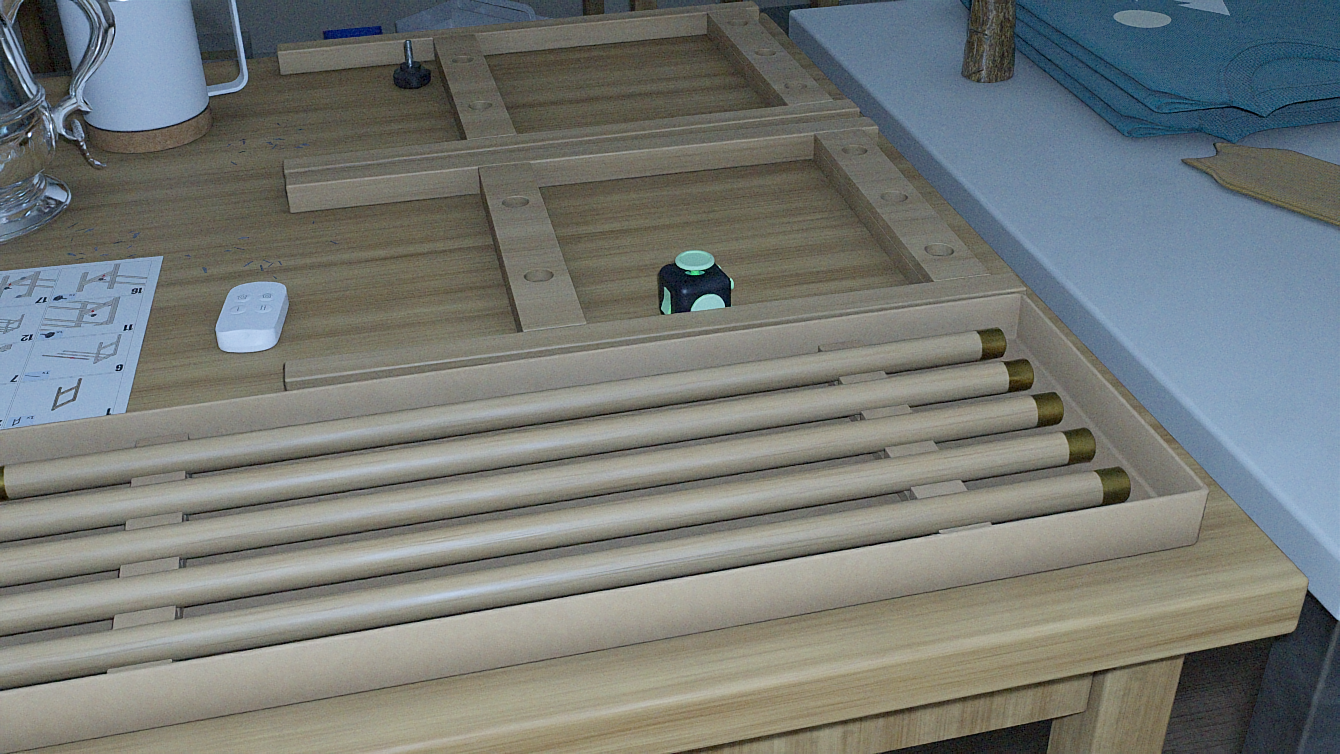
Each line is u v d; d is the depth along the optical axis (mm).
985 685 595
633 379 704
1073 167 977
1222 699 1598
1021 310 767
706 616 581
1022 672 596
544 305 780
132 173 987
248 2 2893
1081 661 601
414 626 548
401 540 599
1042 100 1083
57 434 672
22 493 646
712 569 599
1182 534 624
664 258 869
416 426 679
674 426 676
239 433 668
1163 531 620
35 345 789
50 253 885
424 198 943
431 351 740
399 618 571
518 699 556
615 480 643
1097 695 670
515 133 987
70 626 589
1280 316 802
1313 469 678
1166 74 1022
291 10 2922
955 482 644
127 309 822
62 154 1017
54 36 2836
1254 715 759
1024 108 1069
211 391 747
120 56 978
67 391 748
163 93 1002
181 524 610
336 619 565
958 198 971
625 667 570
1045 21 1122
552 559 588
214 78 1144
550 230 858
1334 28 1110
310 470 644
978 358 739
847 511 613
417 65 1116
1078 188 948
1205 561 621
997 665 590
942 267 813
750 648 579
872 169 929
